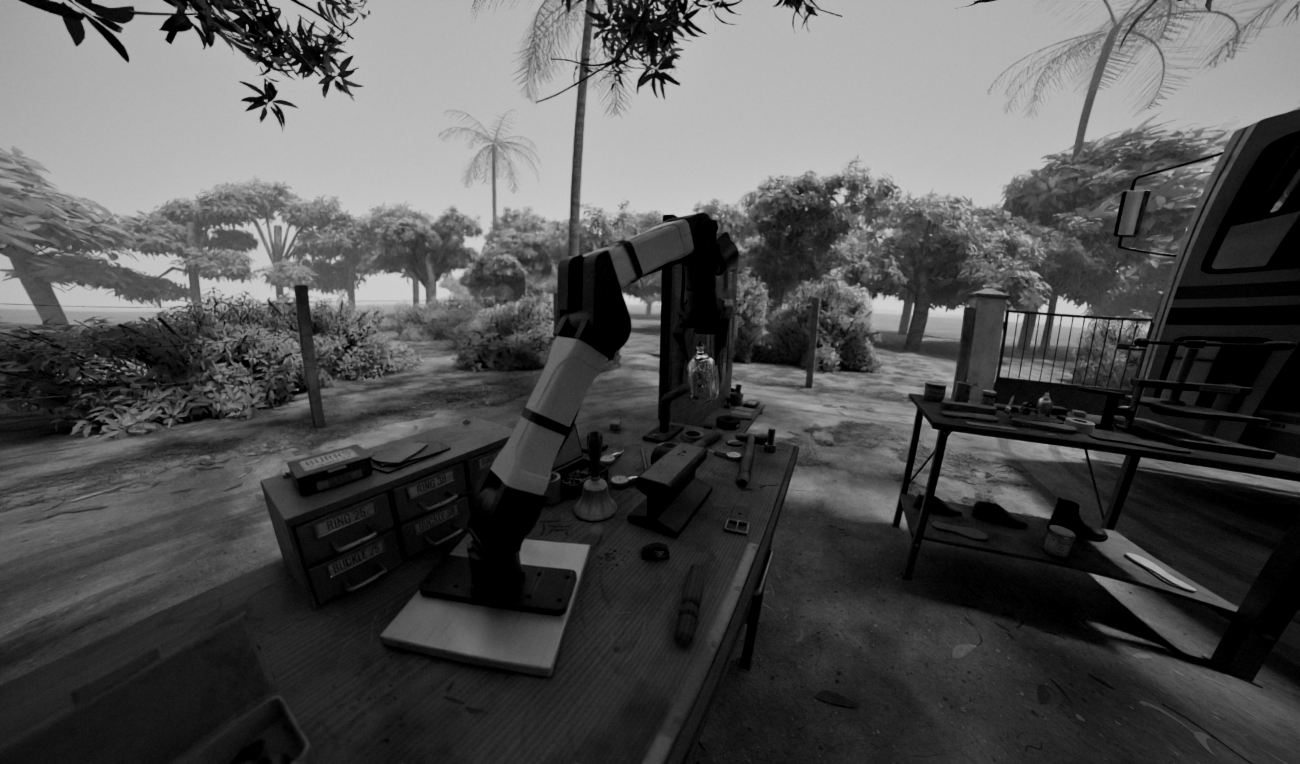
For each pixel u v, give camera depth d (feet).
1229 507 5.845
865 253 34.643
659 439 3.185
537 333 20.068
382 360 18.956
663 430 3.354
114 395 8.843
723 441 3.257
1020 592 4.048
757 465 2.756
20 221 30.043
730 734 2.792
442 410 12.498
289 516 1.138
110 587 3.721
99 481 6.027
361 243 75.319
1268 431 5.366
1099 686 2.842
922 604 4.135
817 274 32.182
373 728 0.826
